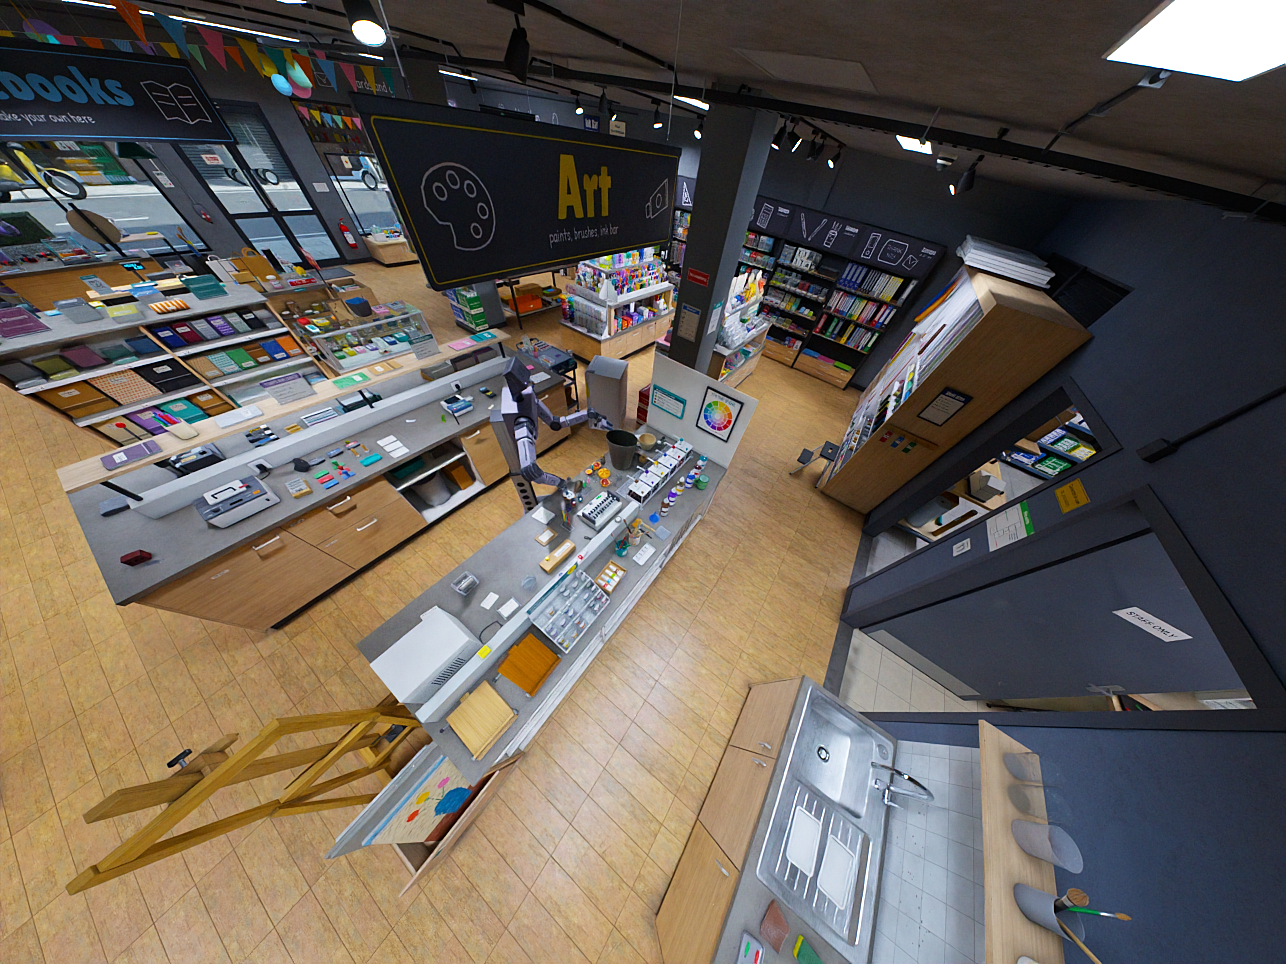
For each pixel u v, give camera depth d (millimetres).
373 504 2245
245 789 1684
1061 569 1522
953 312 3093
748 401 2101
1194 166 1185
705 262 2657
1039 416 2099
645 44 1427
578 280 4385
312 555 2079
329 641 2191
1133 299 1791
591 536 2030
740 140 2036
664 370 2350
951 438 2739
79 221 3299
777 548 3268
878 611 2479
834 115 1553
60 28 3309
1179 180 1140
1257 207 1078
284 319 3730
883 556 3400
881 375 4905
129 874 1440
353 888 1528
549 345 3628
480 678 1454
